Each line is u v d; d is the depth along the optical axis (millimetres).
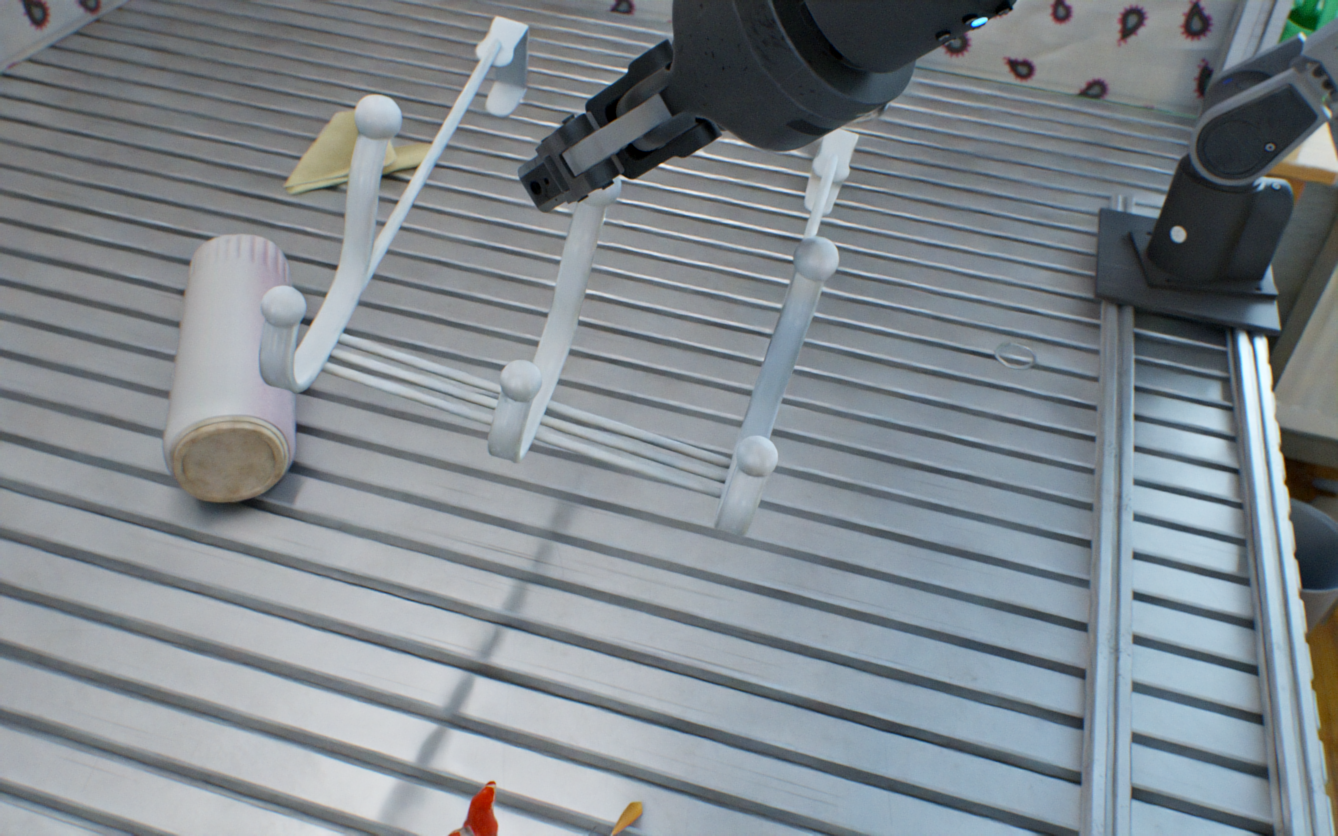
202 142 1052
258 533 707
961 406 843
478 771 596
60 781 577
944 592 715
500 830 572
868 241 998
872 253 989
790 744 619
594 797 589
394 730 610
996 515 759
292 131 1079
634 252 969
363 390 812
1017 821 603
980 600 710
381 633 658
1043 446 813
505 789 589
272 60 1184
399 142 1075
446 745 606
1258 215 895
